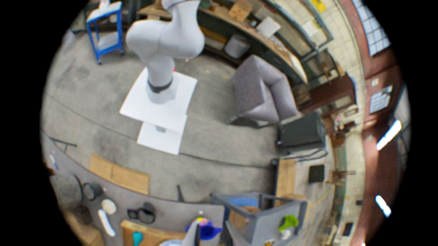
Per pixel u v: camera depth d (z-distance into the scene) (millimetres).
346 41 891
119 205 276
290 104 1325
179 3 145
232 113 1682
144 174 895
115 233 183
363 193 2405
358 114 2691
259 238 509
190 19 196
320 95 2329
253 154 1673
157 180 972
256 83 1070
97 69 742
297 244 1706
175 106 542
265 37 1263
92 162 574
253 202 1155
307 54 1688
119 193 300
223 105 1642
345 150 5034
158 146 1071
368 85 1333
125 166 828
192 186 1138
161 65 310
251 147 1689
